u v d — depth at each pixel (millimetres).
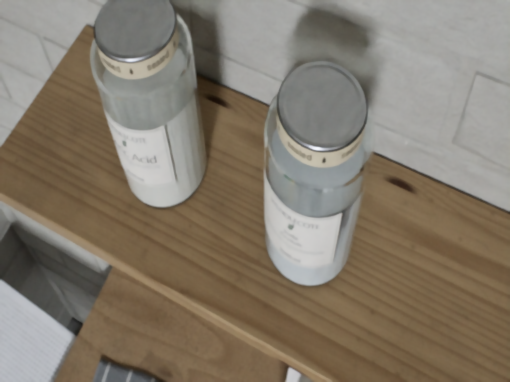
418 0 451
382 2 469
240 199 577
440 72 491
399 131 571
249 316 517
